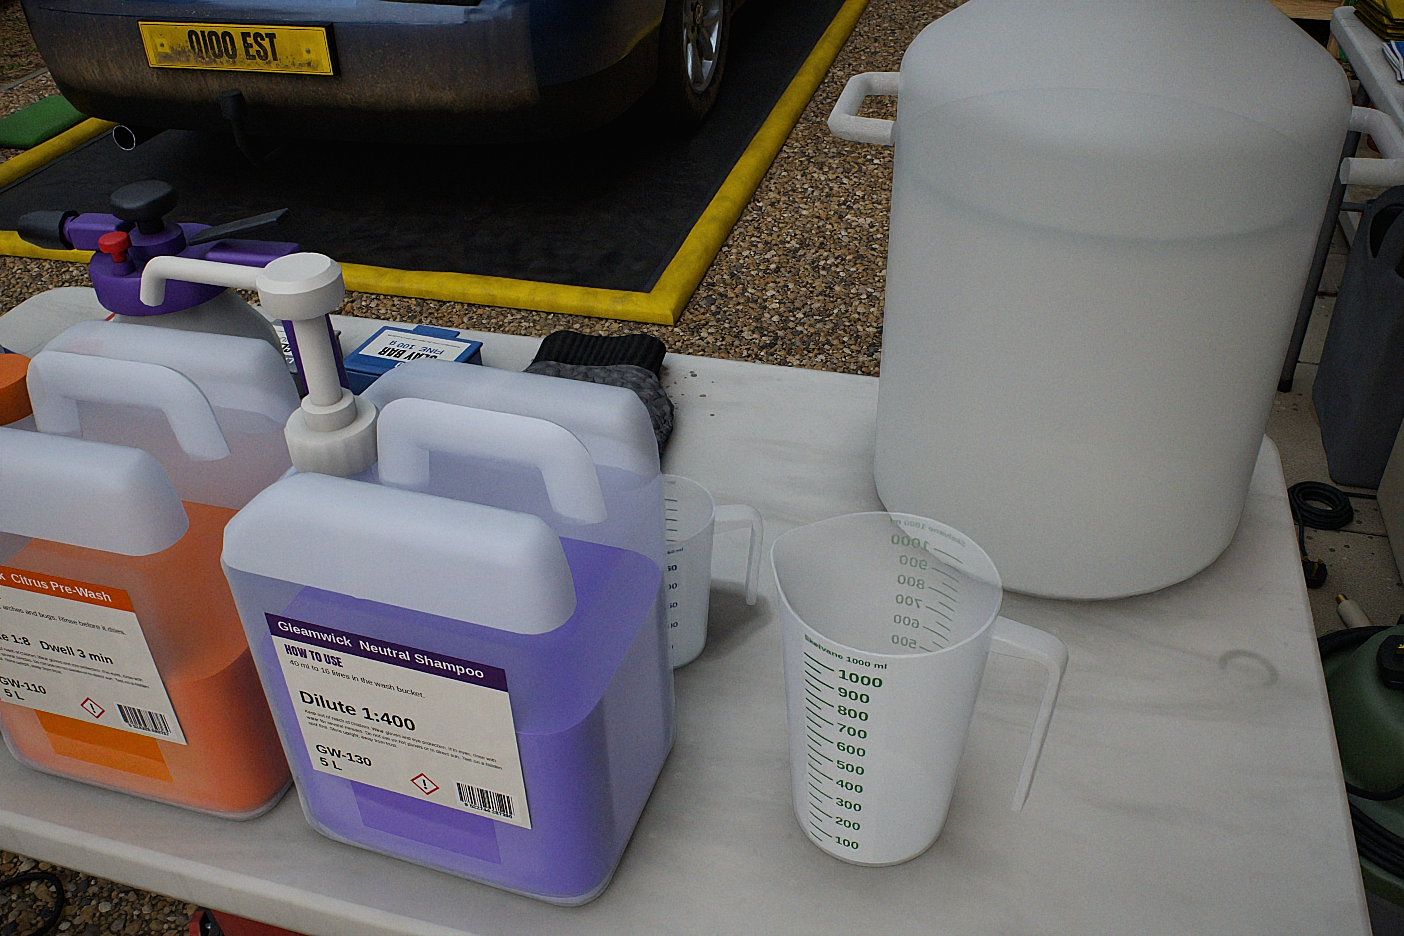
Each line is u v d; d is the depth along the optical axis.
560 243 3.059
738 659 0.778
